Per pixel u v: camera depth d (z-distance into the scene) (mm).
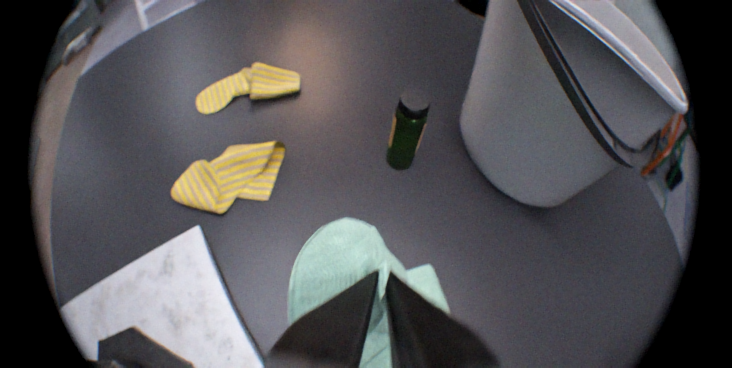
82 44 1915
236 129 354
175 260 241
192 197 284
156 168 313
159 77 418
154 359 171
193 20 541
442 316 77
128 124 354
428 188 323
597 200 326
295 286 113
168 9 2217
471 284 264
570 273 267
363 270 128
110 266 231
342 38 481
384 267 116
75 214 255
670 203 1210
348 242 134
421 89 414
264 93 375
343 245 131
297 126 361
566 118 188
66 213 251
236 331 213
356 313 79
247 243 274
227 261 261
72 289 192
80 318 165
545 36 142
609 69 129
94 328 168
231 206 295
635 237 291
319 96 393
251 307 239
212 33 496
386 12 553
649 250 275
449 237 292
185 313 213
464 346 59
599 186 341
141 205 282
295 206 301
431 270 263
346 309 80
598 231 298
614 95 139
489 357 53
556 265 273
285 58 441
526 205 317
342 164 334
